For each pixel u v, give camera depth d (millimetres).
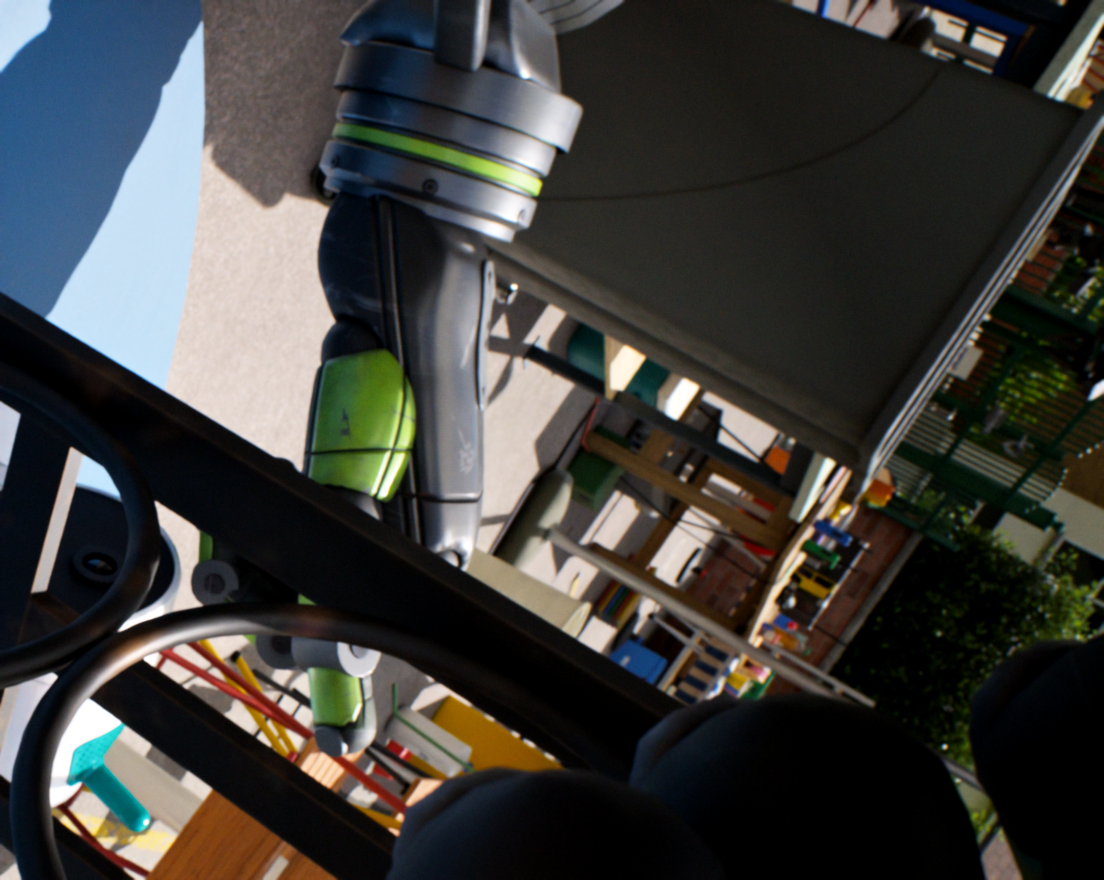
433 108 385
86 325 476
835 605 10709
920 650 10802
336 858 260
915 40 5310
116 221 456
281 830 266
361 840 255
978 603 10946
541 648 219
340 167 403
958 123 1869
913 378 1862
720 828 67
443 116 385
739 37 1998
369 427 392
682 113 2022
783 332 1950
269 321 2435
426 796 65
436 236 392
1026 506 9041
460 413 399
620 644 9064
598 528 6241
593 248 2065
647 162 2039
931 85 1887
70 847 306
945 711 10971
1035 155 1829
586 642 8059
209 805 1053
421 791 3306
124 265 474
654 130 2037
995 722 73
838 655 10687
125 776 1662
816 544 4744
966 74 1874
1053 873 70
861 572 10693
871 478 2341
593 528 6139
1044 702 70
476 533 410
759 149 1976
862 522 10760
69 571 417
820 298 1929
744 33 1995
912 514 10432
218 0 1794
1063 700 69
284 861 1599
